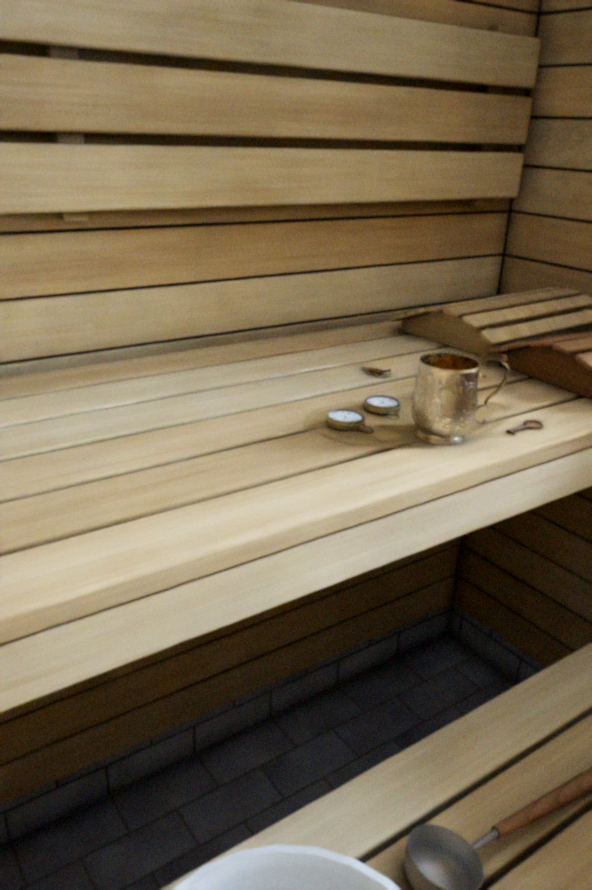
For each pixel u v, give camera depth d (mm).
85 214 1074
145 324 1214
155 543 682
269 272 1319
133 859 1413
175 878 1381
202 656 1554
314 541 754
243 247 1270
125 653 661
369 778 997
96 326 1167
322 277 1390
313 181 1254
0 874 1375
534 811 914
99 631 636
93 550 667
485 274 1648
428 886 806
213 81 1094
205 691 1594
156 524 714
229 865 760
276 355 1262
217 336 1303
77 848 1430
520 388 1137
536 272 1597
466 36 1334
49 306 1113
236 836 1467
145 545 678
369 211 1400
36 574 629
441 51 1313
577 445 978
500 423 995
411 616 1943
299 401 1046
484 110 1420
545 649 1789
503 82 1423
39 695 623
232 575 703
